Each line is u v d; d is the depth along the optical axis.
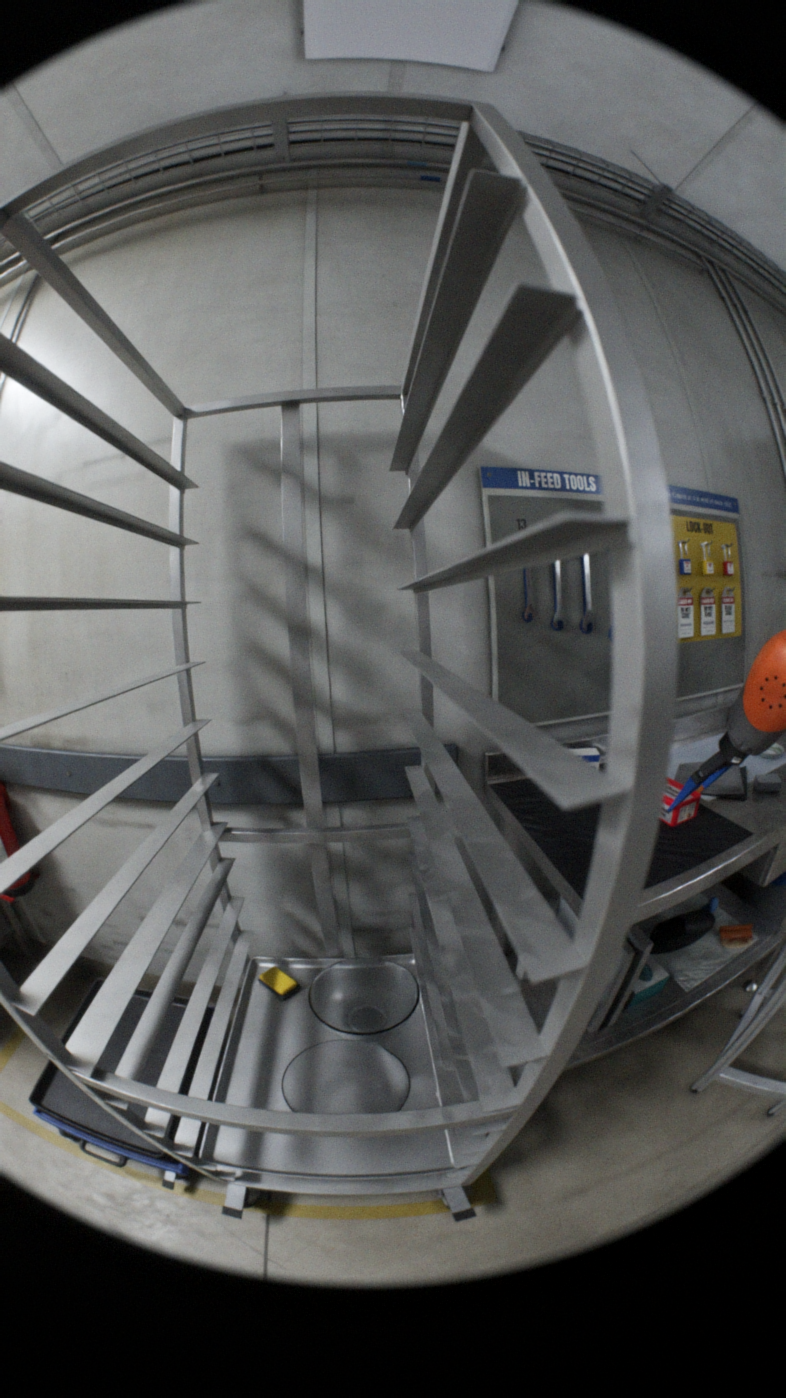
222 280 0.836
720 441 0.939
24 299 0.753
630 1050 0.565
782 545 0.975
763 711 0.391
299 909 0.942
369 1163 0.256
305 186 0.818
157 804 0.907
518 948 0.194
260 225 0.825
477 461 0.904
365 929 0.956
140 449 0.552
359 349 0.873
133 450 0.550
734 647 0.959
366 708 0.921
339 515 0.895
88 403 0.377
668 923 0.799
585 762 0.198
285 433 0.795
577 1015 0.168
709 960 0.613
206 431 0.866
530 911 0.228
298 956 0.952
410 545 0.906
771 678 0.376
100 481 0.856
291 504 0.805
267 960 0.852
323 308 0.860
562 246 0.141
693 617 0.942
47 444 0.836
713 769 0.473
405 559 0.907
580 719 0.936
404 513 0.678
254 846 0.926
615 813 0.168
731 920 0.717
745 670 0.968
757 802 0.528
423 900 0.683
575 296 0.144
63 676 0.876
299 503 0.805
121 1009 0.286
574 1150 0.275
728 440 0.941
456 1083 0.331
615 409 0.148
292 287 0.850
